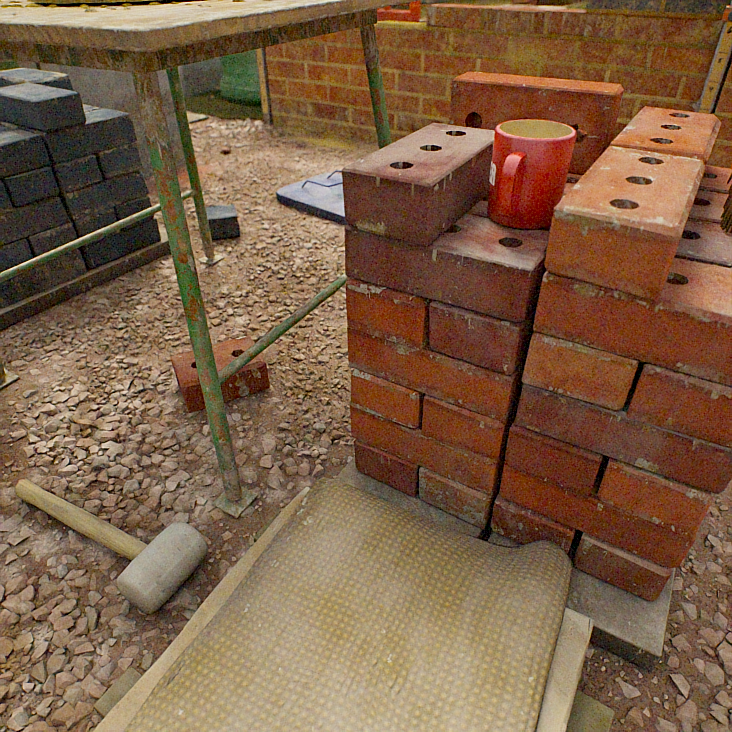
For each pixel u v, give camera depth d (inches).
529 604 23.07
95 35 19.90
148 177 80.79
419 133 26.31
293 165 84.51
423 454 29.38
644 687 24.87
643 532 24.47
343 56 88.75
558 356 21.85
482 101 29.40
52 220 49.54
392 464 30.95
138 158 54.04
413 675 21.11
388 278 24.47
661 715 24.00
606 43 68.73
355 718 19.90
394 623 22.83
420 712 20.19
